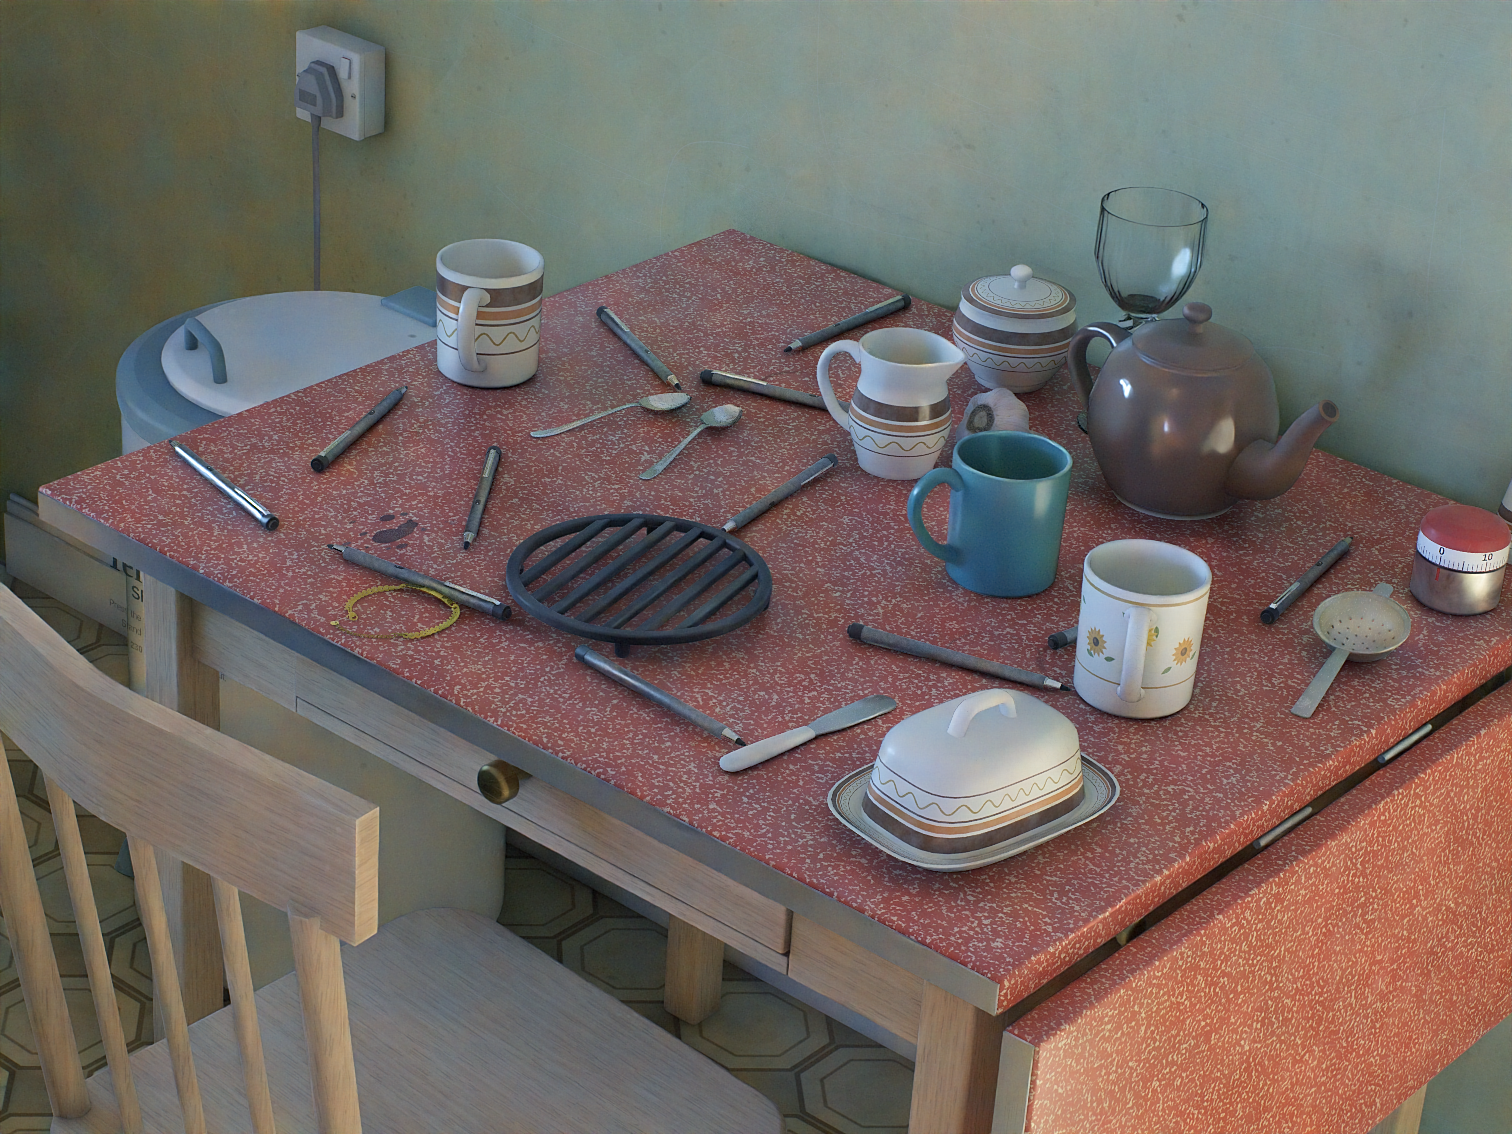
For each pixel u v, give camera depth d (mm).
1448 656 2246
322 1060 1855
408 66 3106
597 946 3202
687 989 3081
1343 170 2474
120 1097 2102
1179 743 2119
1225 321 2588
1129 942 1966
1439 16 2381
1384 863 2162
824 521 2367
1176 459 2357
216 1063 2237
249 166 3305
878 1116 2990
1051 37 2611
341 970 1830
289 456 2405
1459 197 2418
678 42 2873
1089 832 2016
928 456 2427
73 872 2003
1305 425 2318
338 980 1830
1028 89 2642
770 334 2657
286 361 2877
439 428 2463
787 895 1961
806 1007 3134
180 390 2844
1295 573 2342
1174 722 2142
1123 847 2003
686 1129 2205
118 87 3401
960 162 2711
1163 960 1955
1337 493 2462
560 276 3063
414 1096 2219
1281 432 2587
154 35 3336
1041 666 2198
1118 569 2172
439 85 3087
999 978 1873
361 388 2517
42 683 1895
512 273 2563
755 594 2226
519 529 2326
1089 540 2367
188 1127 2044
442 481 2385
